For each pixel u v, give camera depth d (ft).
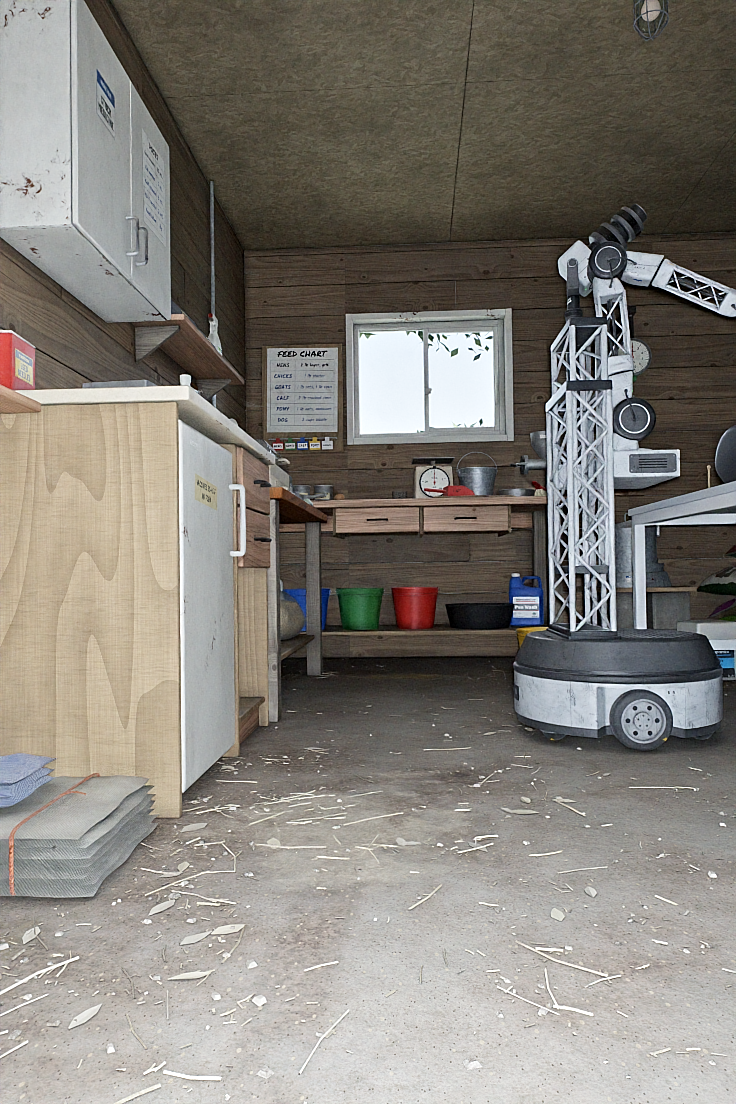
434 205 13.482
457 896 3.963
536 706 7.500
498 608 13.344
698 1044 2.705
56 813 4.373
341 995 3.049
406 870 4.317
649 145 11.662
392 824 5.107
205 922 3.705
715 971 3.193
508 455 14.888
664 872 4.240
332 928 3.625
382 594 13.814
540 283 14.900
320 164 12.079
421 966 3.251
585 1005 2.956
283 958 3.348
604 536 7.527
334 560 15.053
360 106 10.590
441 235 14.689
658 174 12.523
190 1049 2.715
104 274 6.980
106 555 5.354
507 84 10.153
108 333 8.384
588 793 5.755
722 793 5.710
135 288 7.364
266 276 15.219
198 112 10.678
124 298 7.590
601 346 7.568
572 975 3.176
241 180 12.538
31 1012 2.959
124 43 8.987
